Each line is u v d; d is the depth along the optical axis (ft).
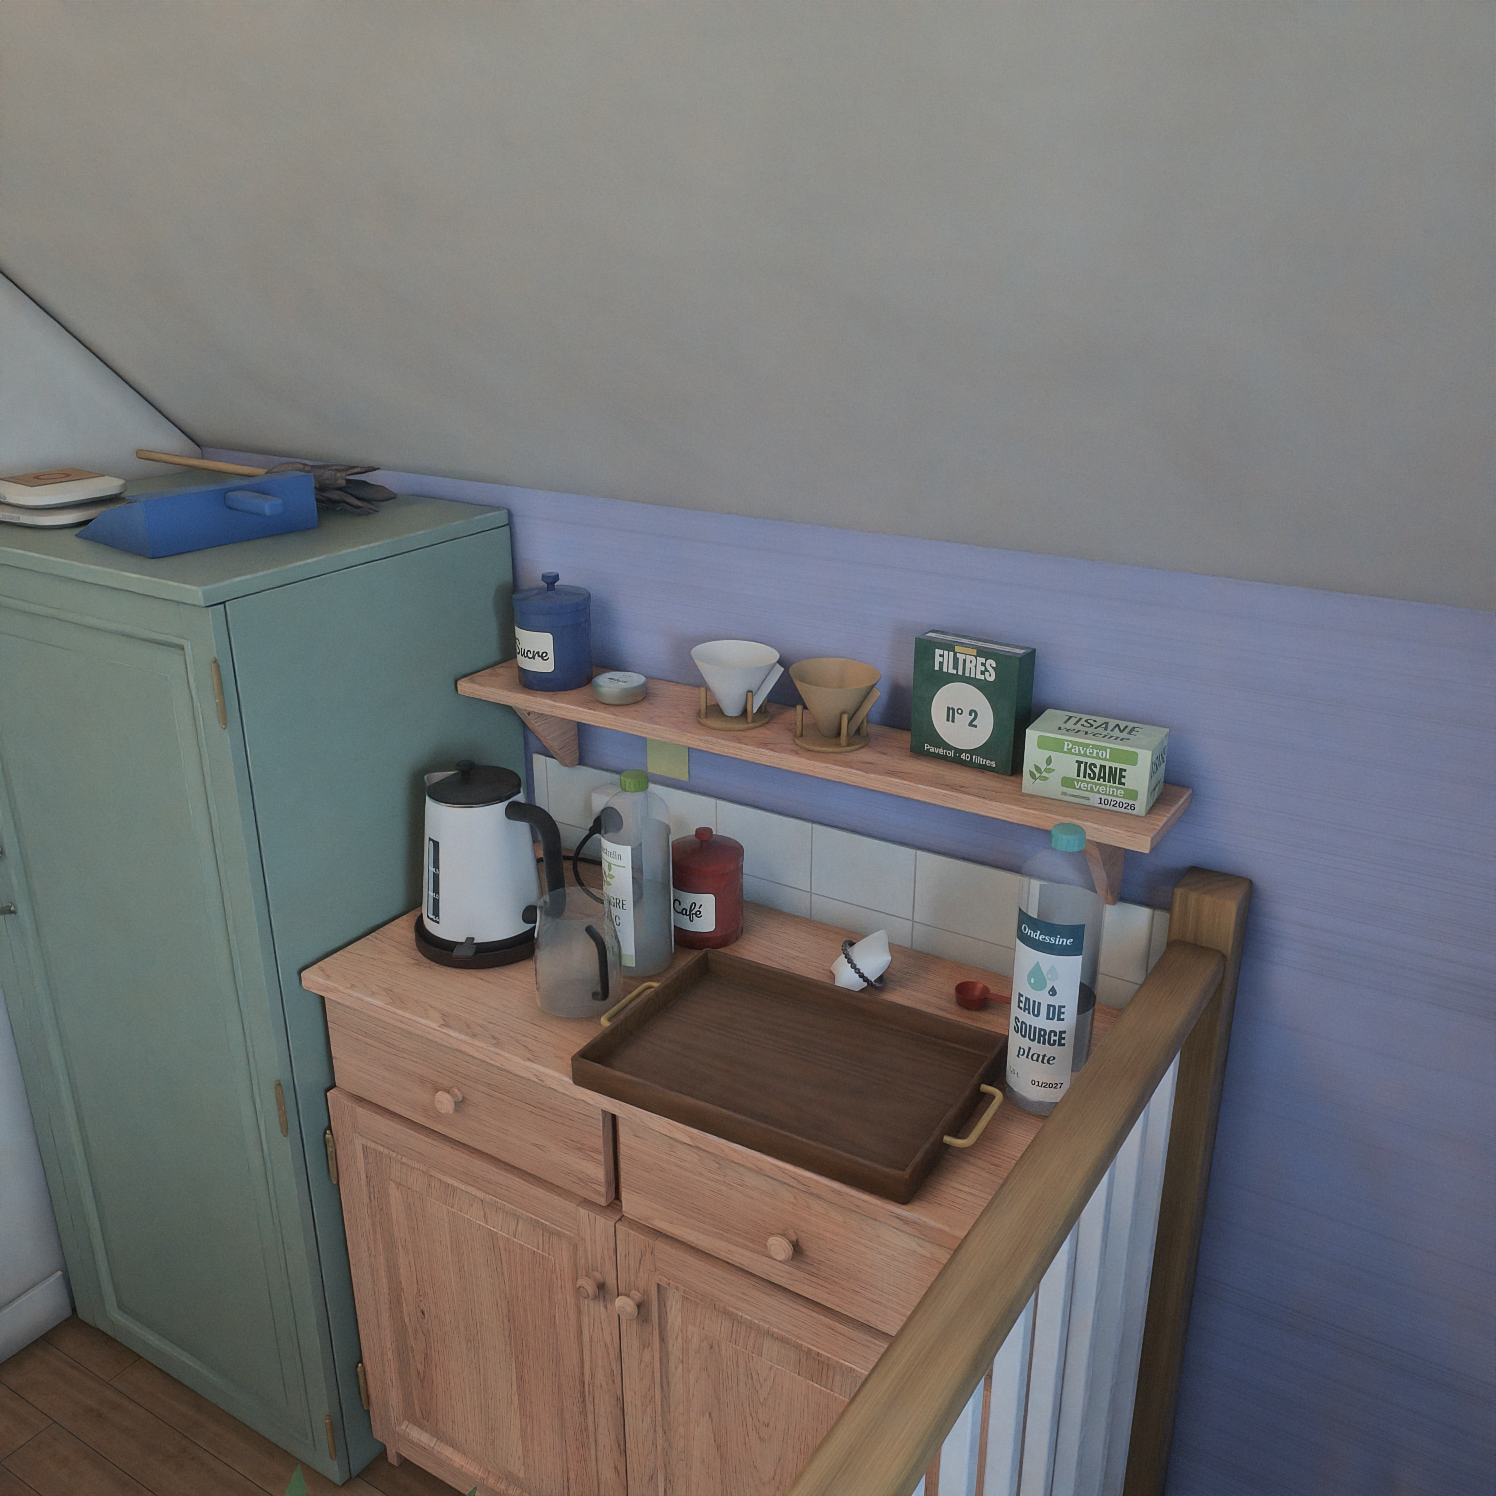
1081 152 3.309
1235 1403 5.753
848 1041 5.175
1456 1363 5.167
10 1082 7.172
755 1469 5.190
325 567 5.487
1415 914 4.734
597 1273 5.317
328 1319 6.366
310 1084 5.965
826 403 4.707
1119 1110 4.047
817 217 3.879
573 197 4.223
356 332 5.556
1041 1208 3.650
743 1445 5.184
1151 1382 5.666
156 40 4.321
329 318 5.537
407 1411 6.475
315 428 6.592
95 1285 7.453
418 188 4.495
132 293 6.031
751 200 3.921
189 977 5.957
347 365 5.855
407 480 6.664
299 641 5.448
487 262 4.730
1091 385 4.078
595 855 6.696
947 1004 5.444
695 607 5.974
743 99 3.580
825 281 4.120
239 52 4.215
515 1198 5.464
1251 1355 5.639
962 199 3.600
